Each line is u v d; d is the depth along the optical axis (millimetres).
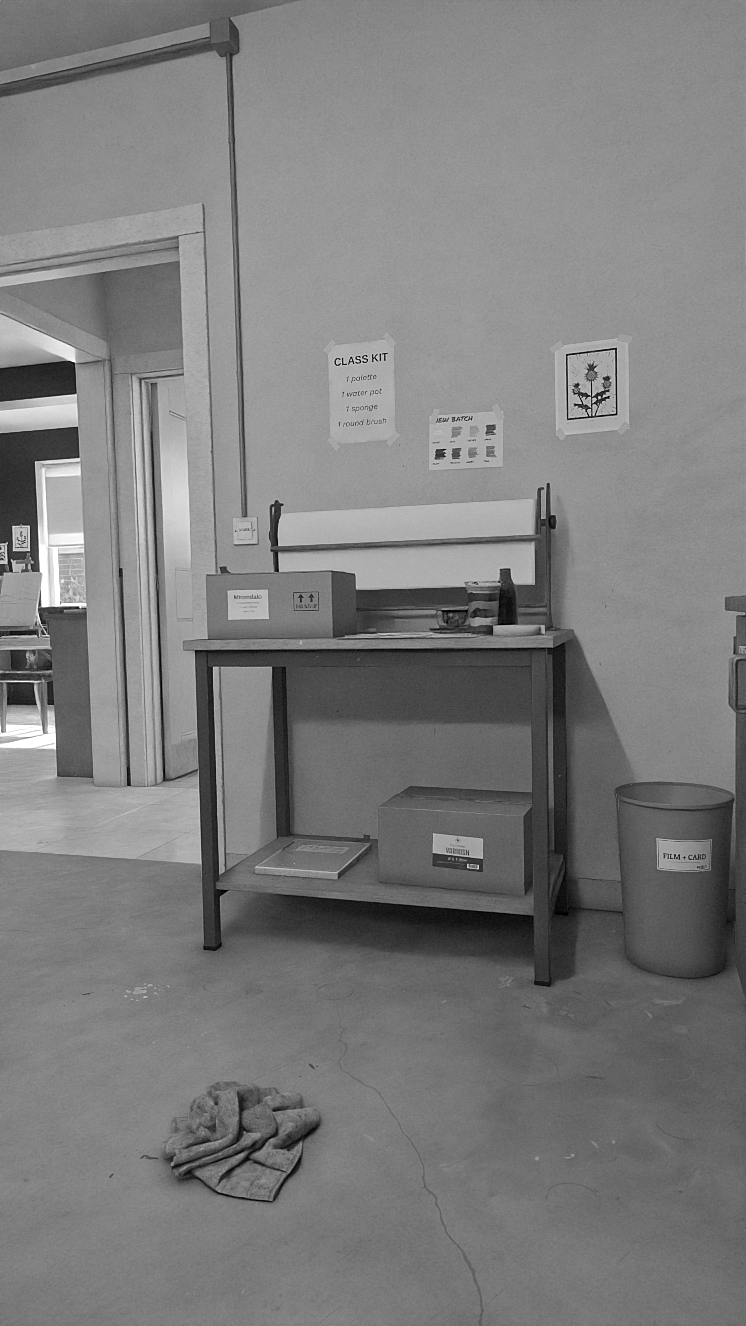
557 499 2561
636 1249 1245
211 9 2725
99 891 2871
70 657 4854
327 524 2604
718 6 2359
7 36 2841
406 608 2624
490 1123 1544
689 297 2423
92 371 4460
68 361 6363
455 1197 1356
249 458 2841
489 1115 1567
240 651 2270
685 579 2472
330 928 2488
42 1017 1988
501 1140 1495
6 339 5868
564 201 2503
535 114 2512
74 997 2085
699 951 2110
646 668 2519
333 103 2682
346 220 2694
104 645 4547
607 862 2587
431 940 2383
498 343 2582
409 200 2633
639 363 2471
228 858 2945
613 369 2491
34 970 2250
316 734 2835
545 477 2567
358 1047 1815
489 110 2548
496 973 2163
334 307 2723
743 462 2409
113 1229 1306
